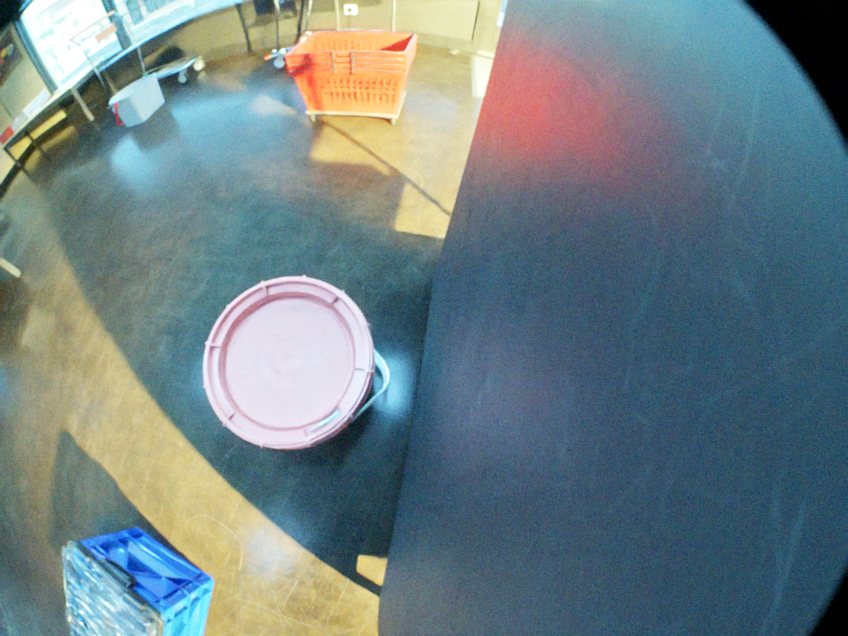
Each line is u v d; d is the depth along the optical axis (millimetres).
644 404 56
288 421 524
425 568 239
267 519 686
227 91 1236
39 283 883
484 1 982
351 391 519
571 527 72
